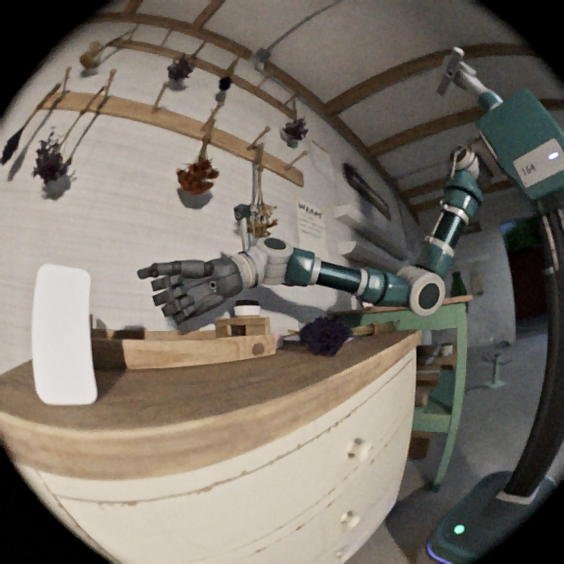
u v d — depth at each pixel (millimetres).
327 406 180
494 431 614
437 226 382
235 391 158
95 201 346
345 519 187
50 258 249
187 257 538
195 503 83
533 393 672
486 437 610
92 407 73
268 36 731
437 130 1403
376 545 236
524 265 3653
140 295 429
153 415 93
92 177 332
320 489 174
